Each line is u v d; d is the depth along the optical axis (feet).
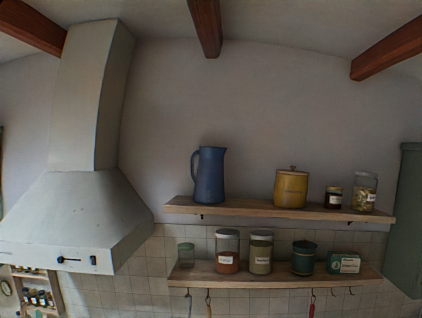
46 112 2.217
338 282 3.746
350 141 4.053
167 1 1.790
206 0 1.579
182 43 2.798
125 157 2.978
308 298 4.509
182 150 3.266
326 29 2.690
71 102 1.910
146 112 2.921
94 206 2.073
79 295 3.078
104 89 2.111
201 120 3.244
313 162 3.958
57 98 1.801
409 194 4.145
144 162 3.107
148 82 2.800
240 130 3.474
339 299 4.725
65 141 2.011
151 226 3.212
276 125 3.623
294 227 4.135
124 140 2.907
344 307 4.811
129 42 2.319
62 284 2.913
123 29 2.034
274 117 3.580
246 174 3.677
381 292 5.000
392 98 4.071
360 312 4.968
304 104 3.662
